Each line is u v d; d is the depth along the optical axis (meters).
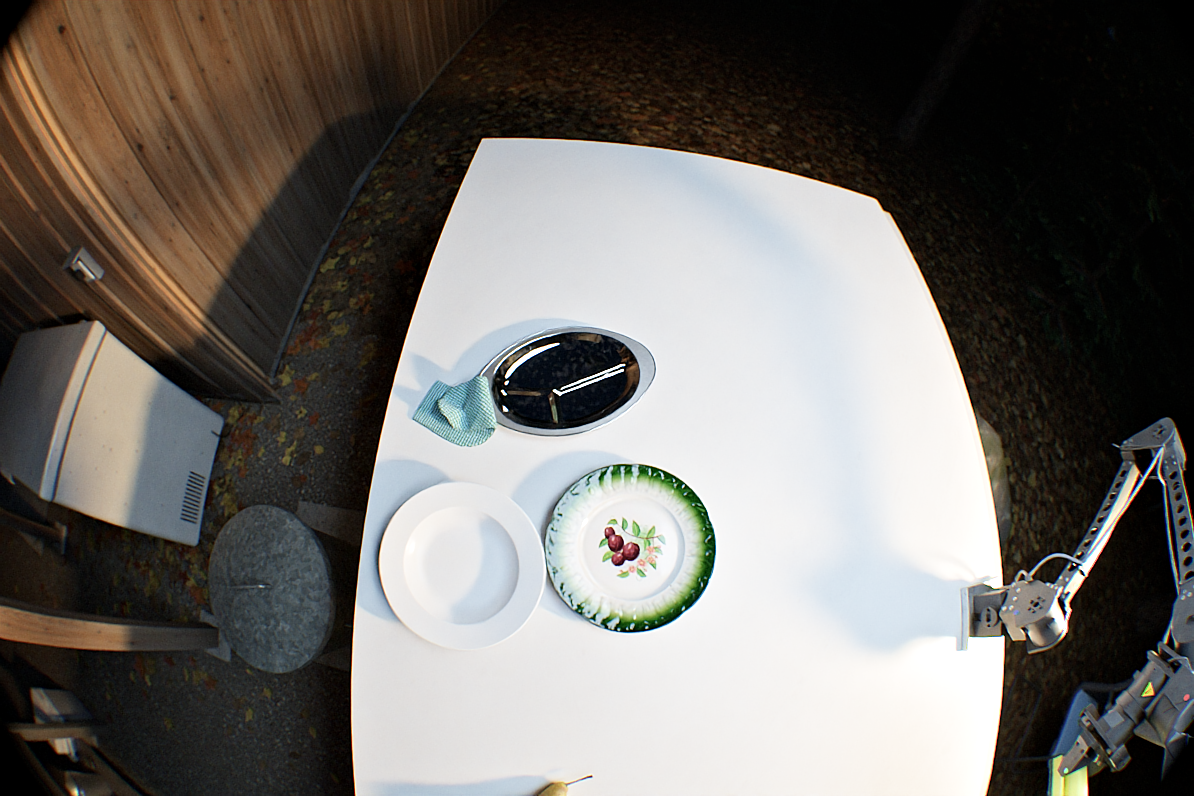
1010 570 1.307
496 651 0.452
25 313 0.550
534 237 0.759
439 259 0.721
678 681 0.449
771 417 0.630
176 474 1.016
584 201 0.818
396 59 2.013
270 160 1.212
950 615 0.484
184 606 0.979
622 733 0.412
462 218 0.774
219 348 1.046
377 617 0.451
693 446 0.599
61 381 0.509
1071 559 0.317
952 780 0.323
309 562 0.741
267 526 0.755
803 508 0.566
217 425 1.287
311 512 1.261
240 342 1.241
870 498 0.578
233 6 0.629
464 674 0.433
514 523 0.503
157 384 0.930
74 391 0.534
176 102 0.612
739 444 0.605
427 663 0.433
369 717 0.382
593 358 0.650
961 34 1.906
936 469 0.609
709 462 0.590
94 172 0.401
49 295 0.556
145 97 0.478
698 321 0.700
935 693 0.419
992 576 0.512
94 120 0.328
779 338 0.701
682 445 0.598
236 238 1.127
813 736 0.406
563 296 0.700
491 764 0.376
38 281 0.473
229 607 0.641
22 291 0.459
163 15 0.368
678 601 0.484
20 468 0.350
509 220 0.777
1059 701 0.876
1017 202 2.249
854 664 0.456
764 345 0.690
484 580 0.486
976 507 0.577
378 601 0.461
